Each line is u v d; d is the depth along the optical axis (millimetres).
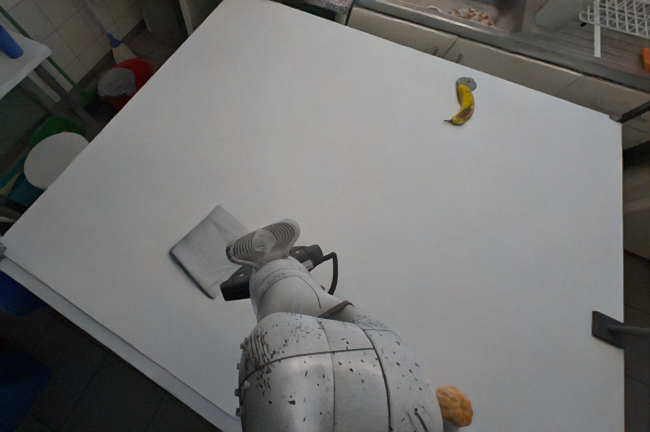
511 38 913
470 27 938
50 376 1216
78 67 1814
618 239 714
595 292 661
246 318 641
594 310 645
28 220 742
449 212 746
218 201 762
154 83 943
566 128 859
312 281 239
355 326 155
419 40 1061
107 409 1174
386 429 116
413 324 634
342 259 695
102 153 828
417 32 1039
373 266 688
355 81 943
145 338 624
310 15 1088
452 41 1010
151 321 639
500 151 825
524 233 721
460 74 954
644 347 1261
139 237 721
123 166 809
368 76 952
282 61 984
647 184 1144
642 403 1175
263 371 124
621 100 925
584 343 617
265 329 145
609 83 902
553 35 928
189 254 693
